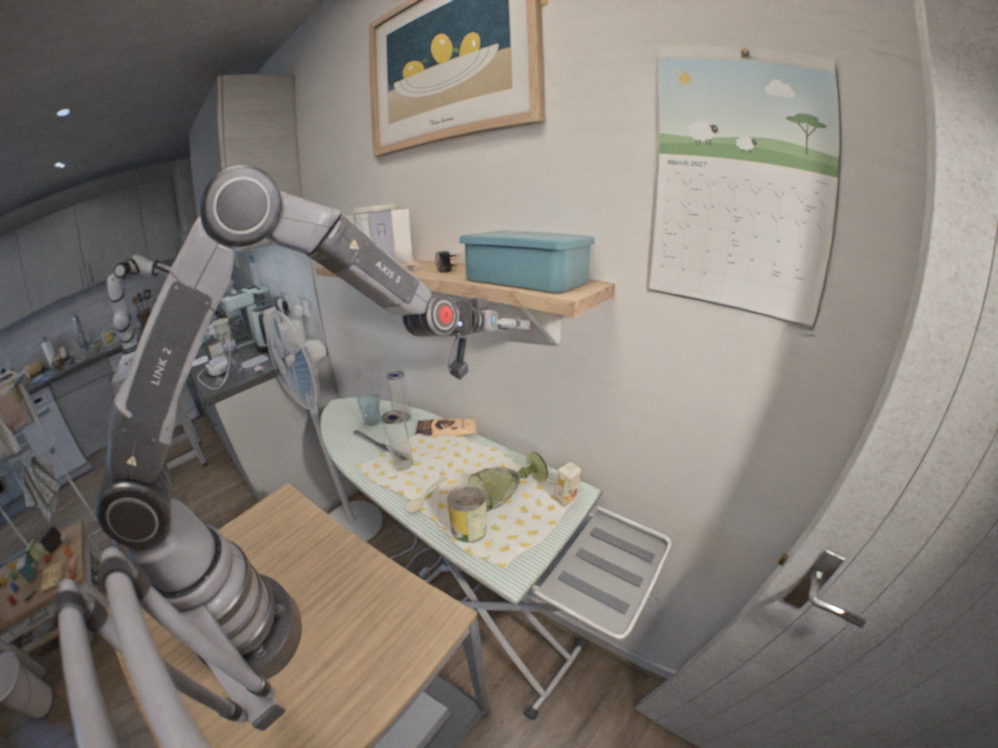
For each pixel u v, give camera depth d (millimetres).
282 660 399
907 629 232
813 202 368
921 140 193
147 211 2001
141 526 264
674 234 539
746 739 531
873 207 305
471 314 527
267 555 600
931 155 144
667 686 731
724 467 635
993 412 142
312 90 993
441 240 897
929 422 227
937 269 184
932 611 197
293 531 663
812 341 451
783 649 443
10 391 747
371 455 955
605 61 472
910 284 299
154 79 822
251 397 1355
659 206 535
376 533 1704
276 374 1427
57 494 1059
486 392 1011
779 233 425
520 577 616
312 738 308
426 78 695
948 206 146
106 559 117
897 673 225
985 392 152
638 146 517
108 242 1804
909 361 241
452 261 902
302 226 320
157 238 2155
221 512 1753
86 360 1745
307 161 1169
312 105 1024
